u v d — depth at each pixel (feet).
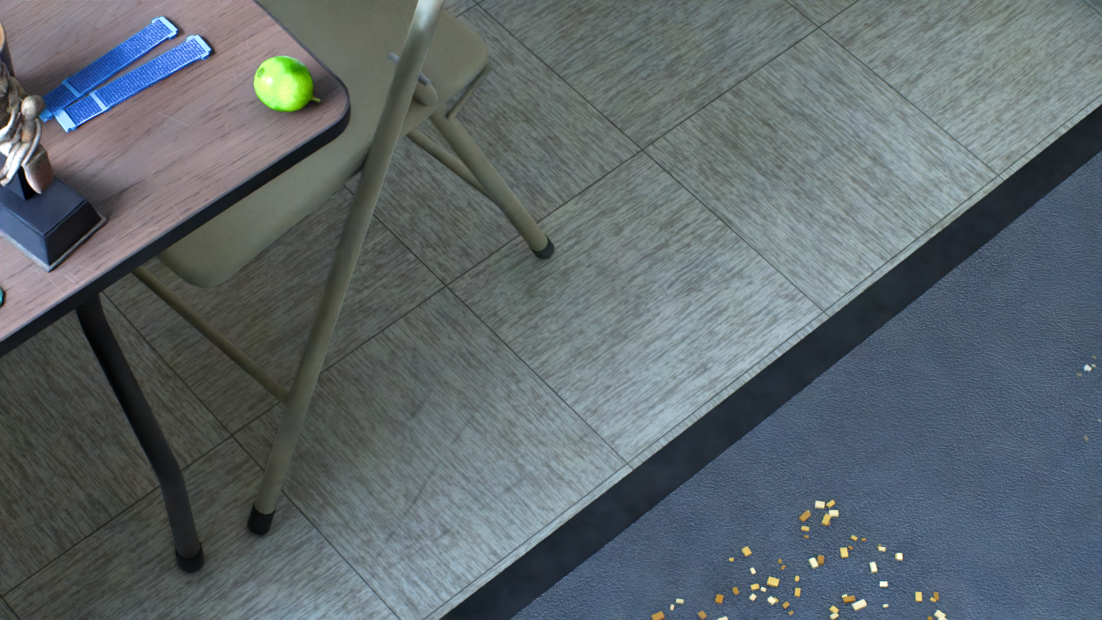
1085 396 7.735
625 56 8.604
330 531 7.357
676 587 7.255
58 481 7.430
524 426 7.618
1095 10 8.839
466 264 8.005
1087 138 8.427
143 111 5.275
